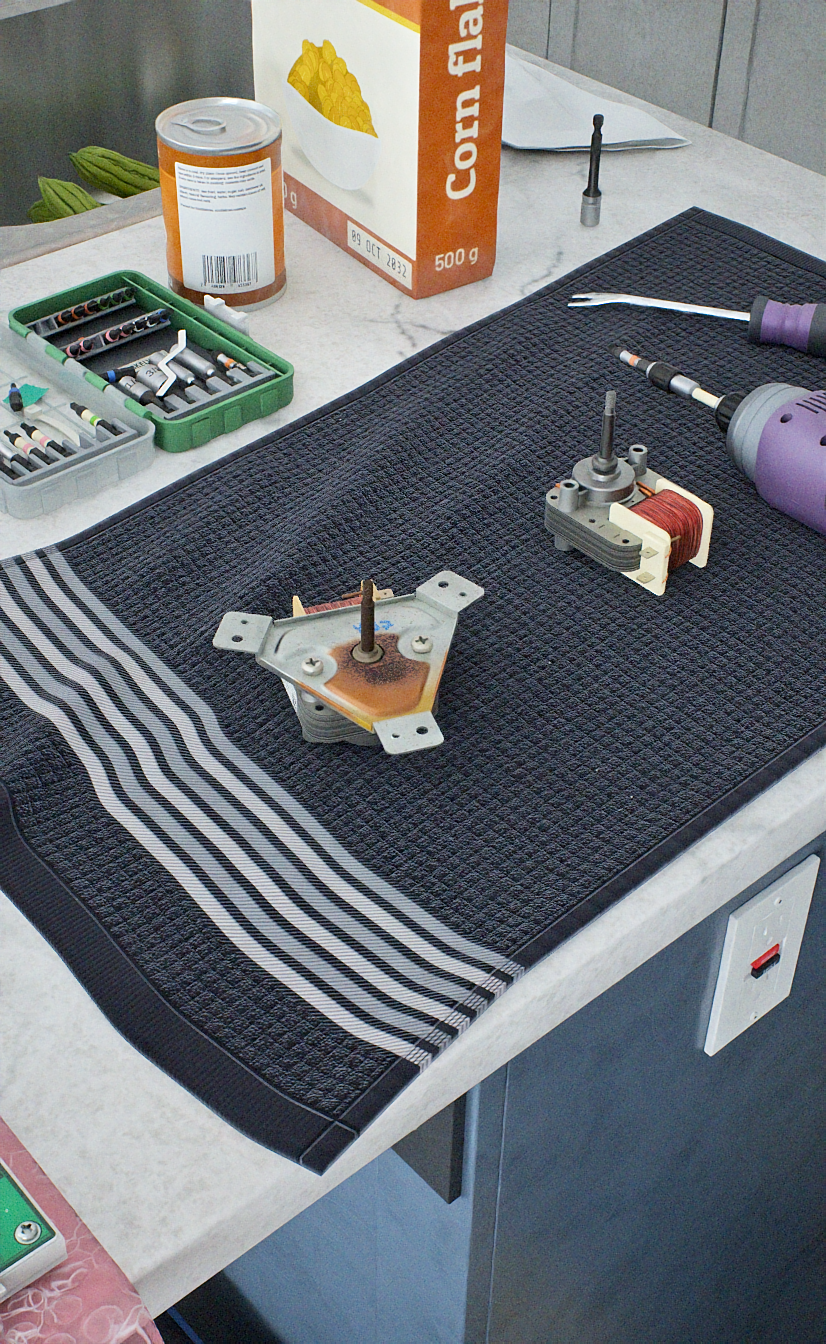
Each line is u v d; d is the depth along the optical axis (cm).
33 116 156.1
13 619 85.8
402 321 109.8
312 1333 120.8
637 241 117.7
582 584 88.7
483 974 69.0
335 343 107.6
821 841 97.9
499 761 78.6
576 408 101.3
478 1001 68.0
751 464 93.2
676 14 290.0
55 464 93.8
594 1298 109.9
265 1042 66.5
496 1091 85.9
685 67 293.2
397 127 106.1
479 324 108.6
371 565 89.6
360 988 68.5
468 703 81.6
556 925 71.0
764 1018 105.7
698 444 98.9
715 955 95.8
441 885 72.8
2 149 155.5
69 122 158.8
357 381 104.2
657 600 87.9
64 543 90.4
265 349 102.7
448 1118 86.3
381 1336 108.3
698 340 107.9
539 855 74.2
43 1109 64.4
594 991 72.4
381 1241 101.9
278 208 108.2
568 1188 98.2
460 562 90.0
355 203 113.4
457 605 79.7
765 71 281.0
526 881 73.0
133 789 76.8
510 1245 96.6
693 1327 127.0
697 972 95.3
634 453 90.8
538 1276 101.7
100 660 82.5
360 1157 65.8
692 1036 99.4
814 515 90.3
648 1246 111.9
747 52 281.0
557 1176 96.3
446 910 71.7
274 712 80.9
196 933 70.5
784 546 91.5
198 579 88.4
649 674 83.4
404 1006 67.8
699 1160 110.3
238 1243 62.8
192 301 110.1
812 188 125.6
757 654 84.7
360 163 111.1
